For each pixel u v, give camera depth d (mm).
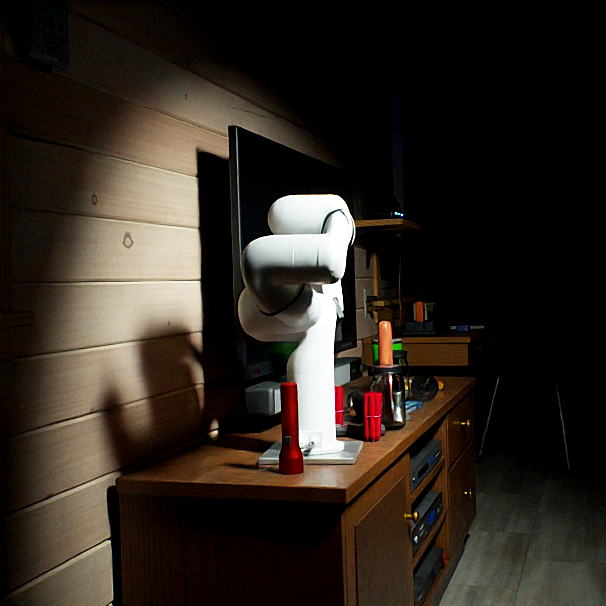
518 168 6295
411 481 2123
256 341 2023
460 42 5886
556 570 2877
